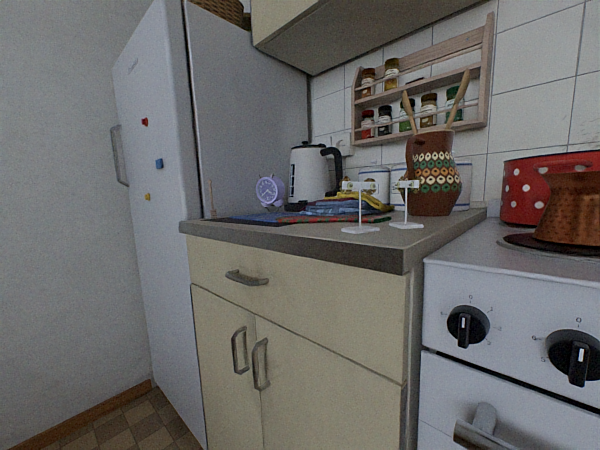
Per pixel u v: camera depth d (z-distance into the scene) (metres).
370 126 0.831
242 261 0.520
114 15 1.011
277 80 0.910
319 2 0.634
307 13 0.671
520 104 0.631
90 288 1.024
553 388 0.243
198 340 0.737
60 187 0.936
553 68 0.585
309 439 0.450
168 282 0.873
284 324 0.454
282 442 0.510
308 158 0.810
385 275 0.307
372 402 0.346
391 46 0.819
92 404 1.058
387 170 0.790
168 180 0.750
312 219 0.522
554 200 0.321
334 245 0.336
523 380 0.258
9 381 0.881
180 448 0.927
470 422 0.292
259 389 0.490
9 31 0.820
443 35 0.720
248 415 0.592
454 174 0.534
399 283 0.297
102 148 1.016
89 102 0.977
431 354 0.313
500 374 0.284
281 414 0.499
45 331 0.937
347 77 0.938
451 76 0.669
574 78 0.566
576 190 0.299
